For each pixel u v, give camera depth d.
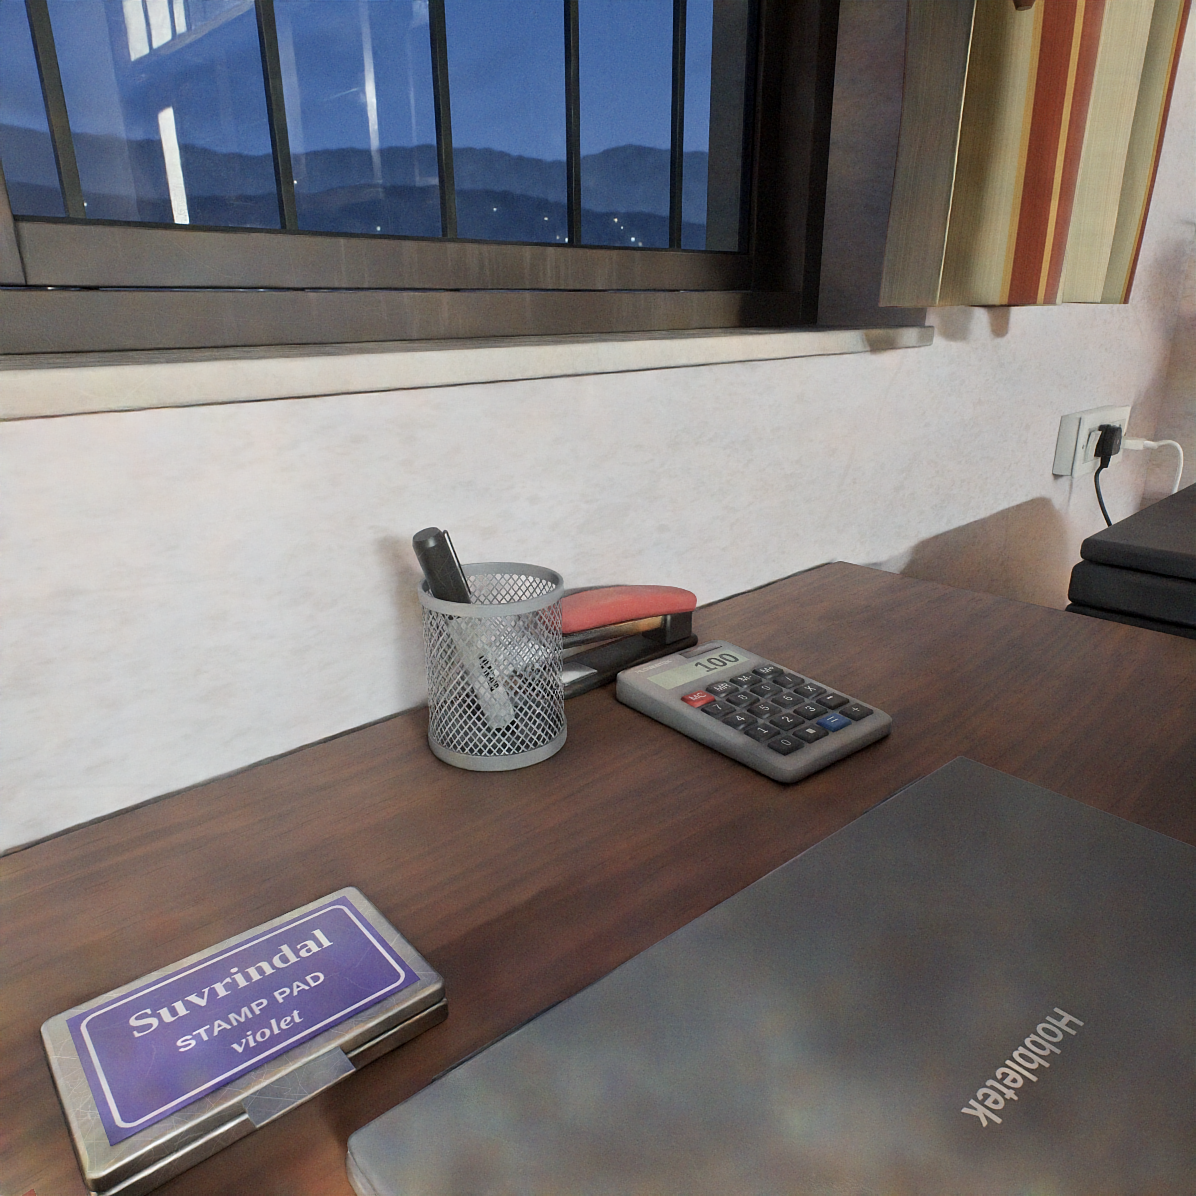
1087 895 0.349
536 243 0.780
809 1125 0.253
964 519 1.095
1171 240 1.370
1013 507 1.191
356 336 0.635
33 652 0.423
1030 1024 0.287
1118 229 0.872
